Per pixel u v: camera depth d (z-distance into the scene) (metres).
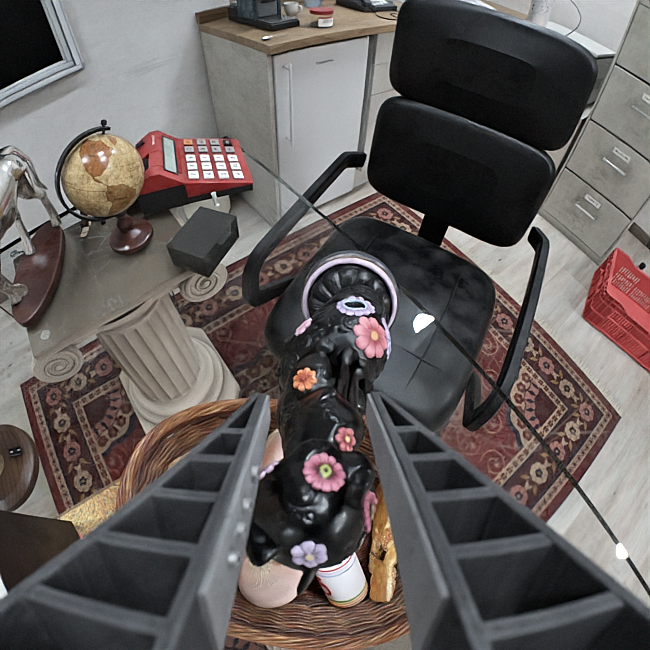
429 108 0.745
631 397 1.126
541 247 0.700
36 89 1.112
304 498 0.084
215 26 1.184
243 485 0.067
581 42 1.076
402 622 0.278
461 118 0.713
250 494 0.074
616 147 1.101
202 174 0.760
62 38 1.015
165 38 1.240
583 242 1.521
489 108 0.647
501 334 1.359
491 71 0.582
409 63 0.691
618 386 1.163
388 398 0.099
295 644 0.274
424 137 0.793
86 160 0.534
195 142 0.837
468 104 0.674
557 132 0.580
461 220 0.888
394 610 0.308
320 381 0.142
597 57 1.014
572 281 1.461
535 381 1.236
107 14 1.050
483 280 0.875
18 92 1.070
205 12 1.202
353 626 0.303
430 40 0.618
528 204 0.732
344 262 0.227
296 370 0.152
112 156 0.546
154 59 1.290
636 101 0.898
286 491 0.087
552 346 1.300
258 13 1.086
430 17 0.582
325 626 0.308
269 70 1.075
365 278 0.218
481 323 0.816
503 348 1.326
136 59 1.252
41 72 1.074
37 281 0.693
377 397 0.101
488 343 1.346
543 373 1.247
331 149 1.524
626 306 1.334
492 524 0.051
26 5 0.866
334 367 0.156
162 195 0.749
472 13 0.525
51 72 1.090
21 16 0.886
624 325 1.181
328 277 0.226
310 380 0.141
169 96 1.459
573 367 1.238
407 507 0.055
